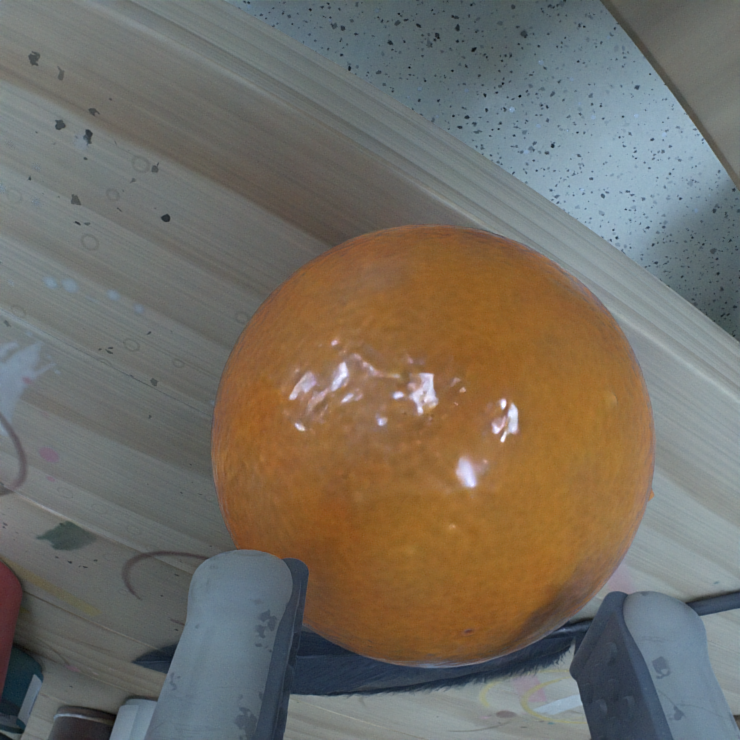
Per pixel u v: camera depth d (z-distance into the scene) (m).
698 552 0.199
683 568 0.206
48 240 0.149
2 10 0.111
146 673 0.338
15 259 0.154
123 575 0.258
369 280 0.094
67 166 0.134
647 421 0.099
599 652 0.080
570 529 0.087
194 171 0.132
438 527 0.084
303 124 0.123
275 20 0.810
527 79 0.822
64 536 0.243
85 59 0.117
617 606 0.079
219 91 0.120
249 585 0.073
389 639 0.095
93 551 0.248
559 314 0.092
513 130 0.874
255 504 0.095
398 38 0.809
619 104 0.824
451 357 0.085
